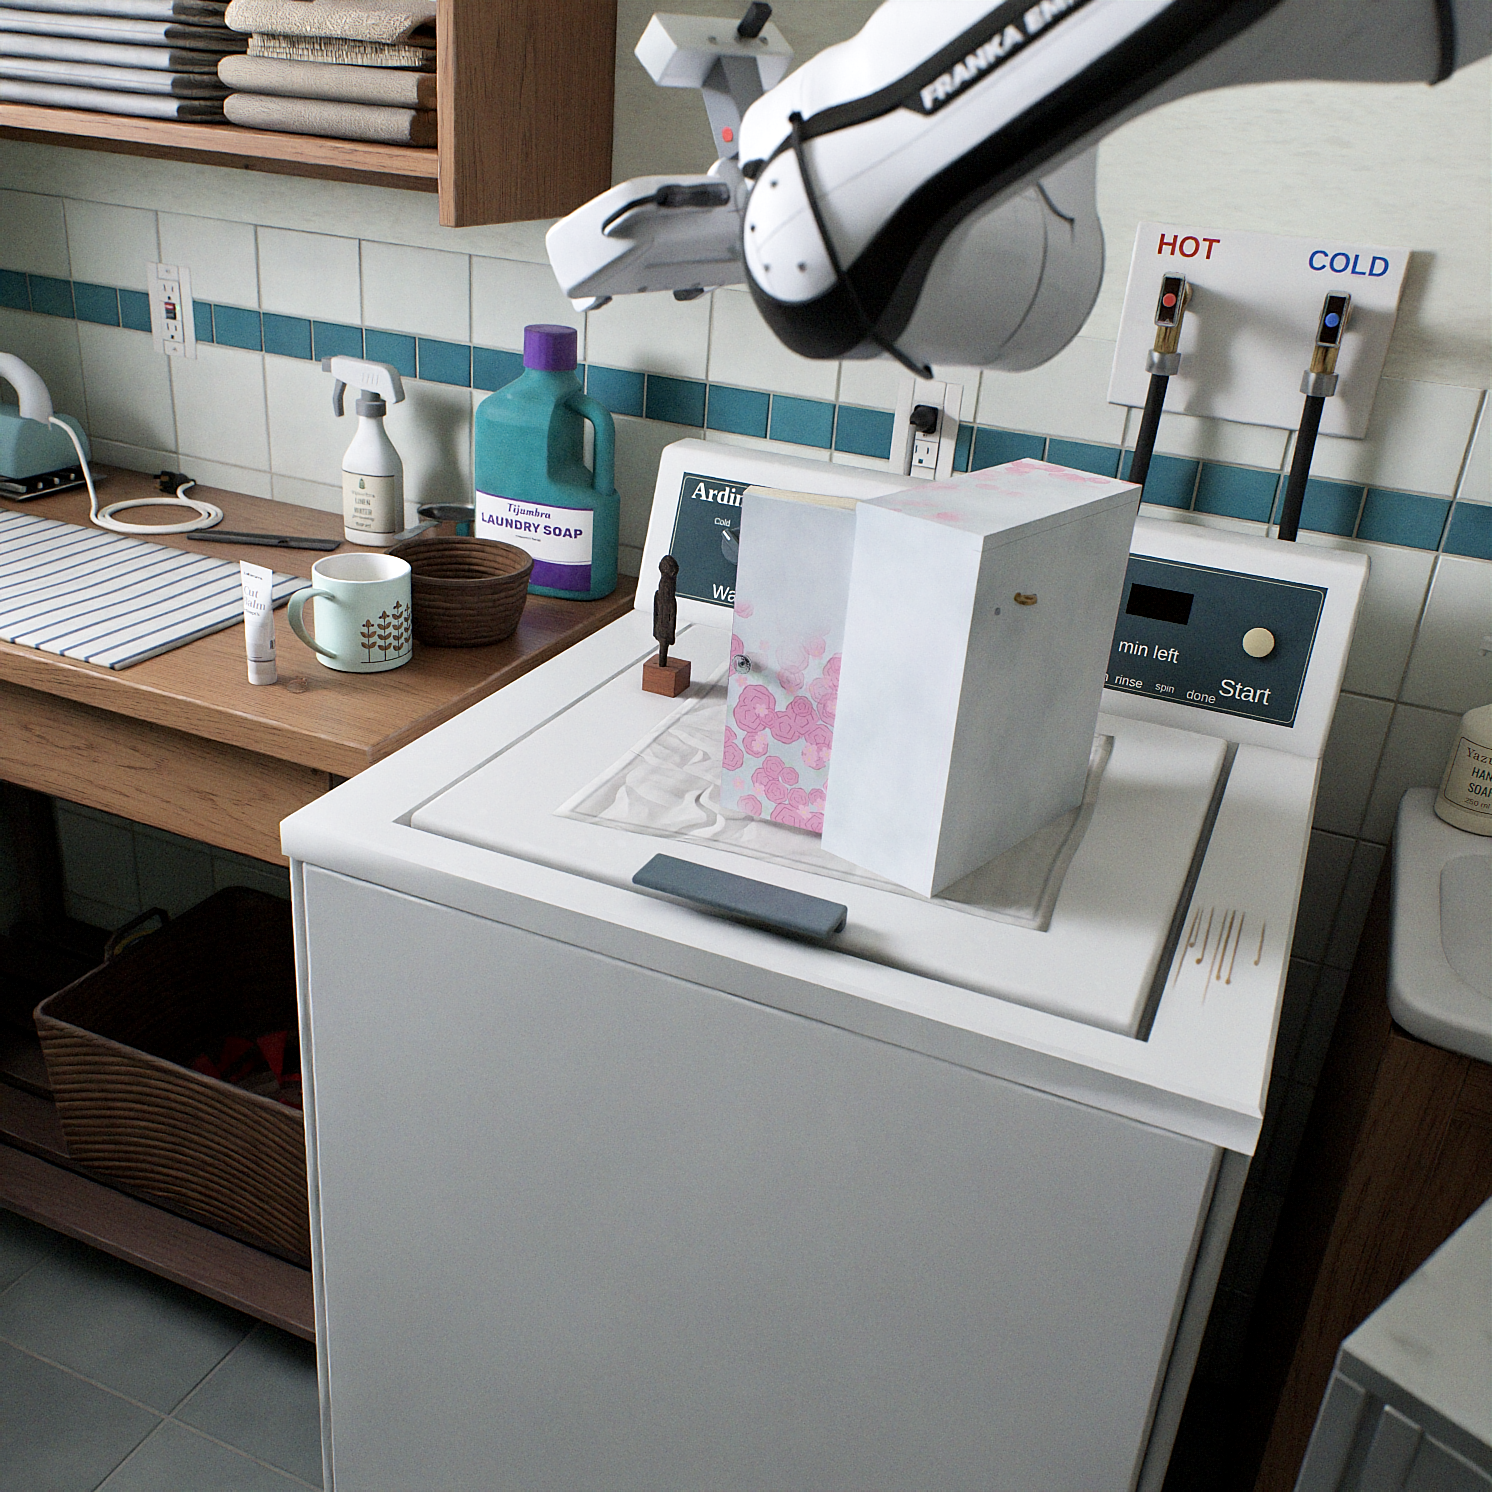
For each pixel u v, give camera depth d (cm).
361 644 139.3
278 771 135.3
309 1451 164.1
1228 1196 85.6
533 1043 103.0
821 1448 105.8
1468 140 126.5
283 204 175.8
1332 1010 158.6
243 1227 176.4
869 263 58.7
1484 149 126.3
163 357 190.6
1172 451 144.6
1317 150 131.2
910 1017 89.6
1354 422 136.5
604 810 108.3
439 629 147.0
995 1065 88.4
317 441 185.6
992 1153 90.7
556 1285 110.9
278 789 136.1
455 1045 106.2
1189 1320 89.8
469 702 139.6
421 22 135.7
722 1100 97.9
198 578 160.3
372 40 136.3
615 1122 102.6
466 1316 116.4
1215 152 134.4
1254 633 129.6
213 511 182.9
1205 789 119.9
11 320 198.7
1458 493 136.0
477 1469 122.8
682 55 74.7
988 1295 94.8
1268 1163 168.3
